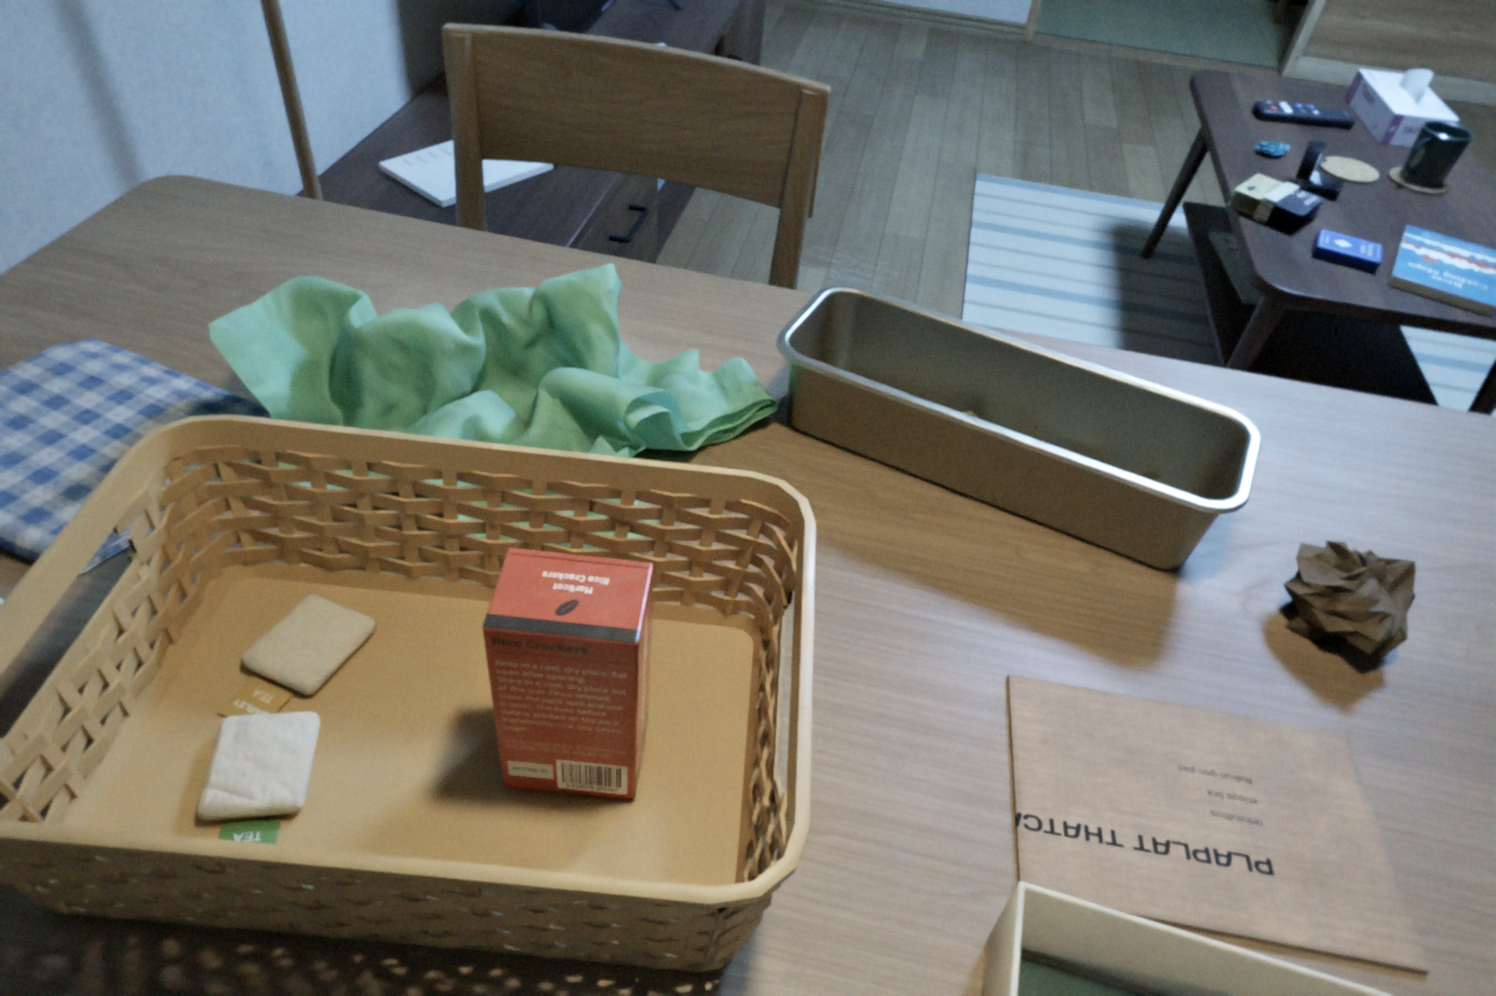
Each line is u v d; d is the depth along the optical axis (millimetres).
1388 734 553
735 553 537
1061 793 503
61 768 435
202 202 850
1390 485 713
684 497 515
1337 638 590
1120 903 464
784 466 671
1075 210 2594
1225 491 613
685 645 550
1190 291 2338
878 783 501
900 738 522
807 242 2362
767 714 482
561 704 431
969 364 703
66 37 1037
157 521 497
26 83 1002
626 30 2038
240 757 465
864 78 3148
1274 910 469
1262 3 4097
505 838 460
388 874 346
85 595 543
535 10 1626
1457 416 783
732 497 516
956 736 526
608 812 474
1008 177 2716
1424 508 698
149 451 489
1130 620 597
